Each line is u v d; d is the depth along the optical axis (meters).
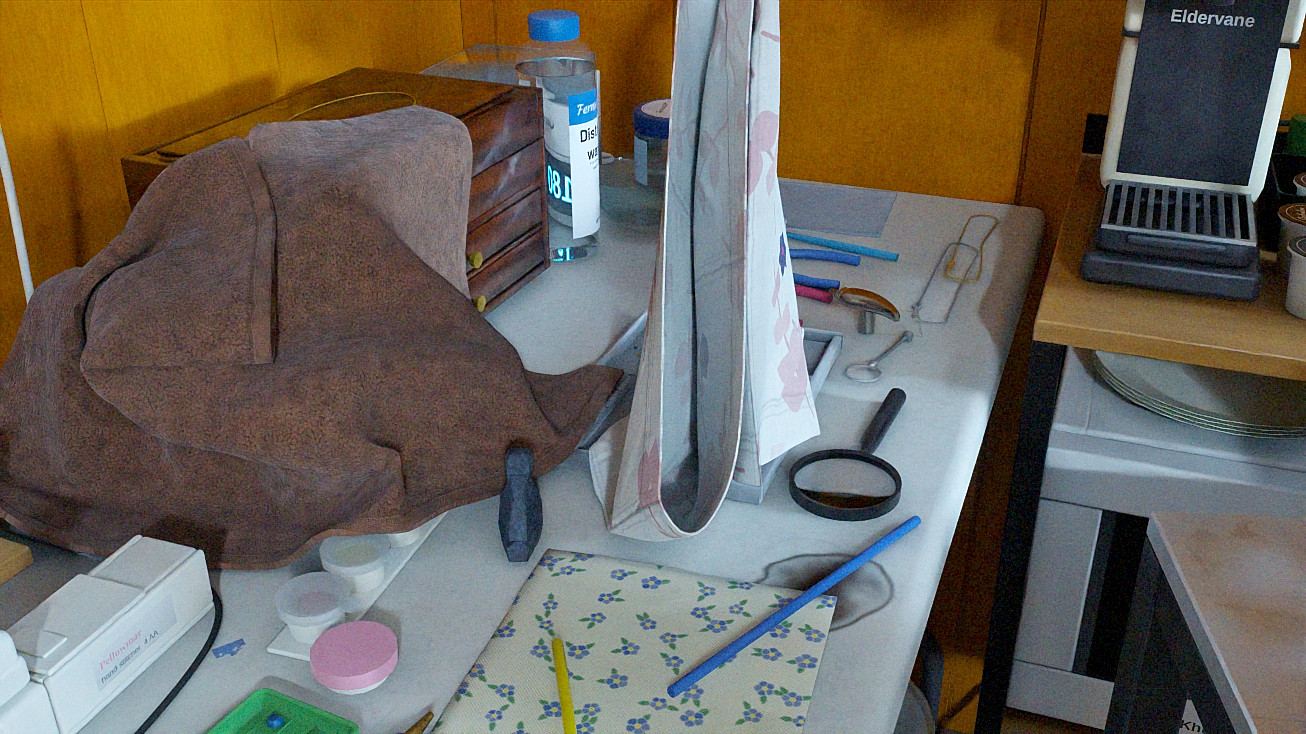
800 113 1.240
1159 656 0.692
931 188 1.225
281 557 0.673
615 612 0.642
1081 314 0.824
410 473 0.704
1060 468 0.885
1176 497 0.863
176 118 0.956
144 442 0.732
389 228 0.771
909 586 0.664
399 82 0.963
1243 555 0.647
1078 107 1.143
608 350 0.911
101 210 0.900
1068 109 1.147
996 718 0.969
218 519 0.708
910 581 0.667
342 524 0.665
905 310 0.972
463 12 1.324
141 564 0.620
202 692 0.591
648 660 0.609
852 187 1.227
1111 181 0.920
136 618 0.591
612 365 0.878
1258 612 0.606
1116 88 0.911
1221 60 0.868
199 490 0.722
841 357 0.900
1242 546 0.654
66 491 0.725
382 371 0.692
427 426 0.720
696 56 0.636
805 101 1.233
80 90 0.865
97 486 0.727
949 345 0.917
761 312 0.604
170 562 0.621
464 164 0.854
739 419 0.579
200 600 0.635
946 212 1.165
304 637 0.616
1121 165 0.922
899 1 1.159
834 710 0.580
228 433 0.665
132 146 0.918
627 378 0.848
